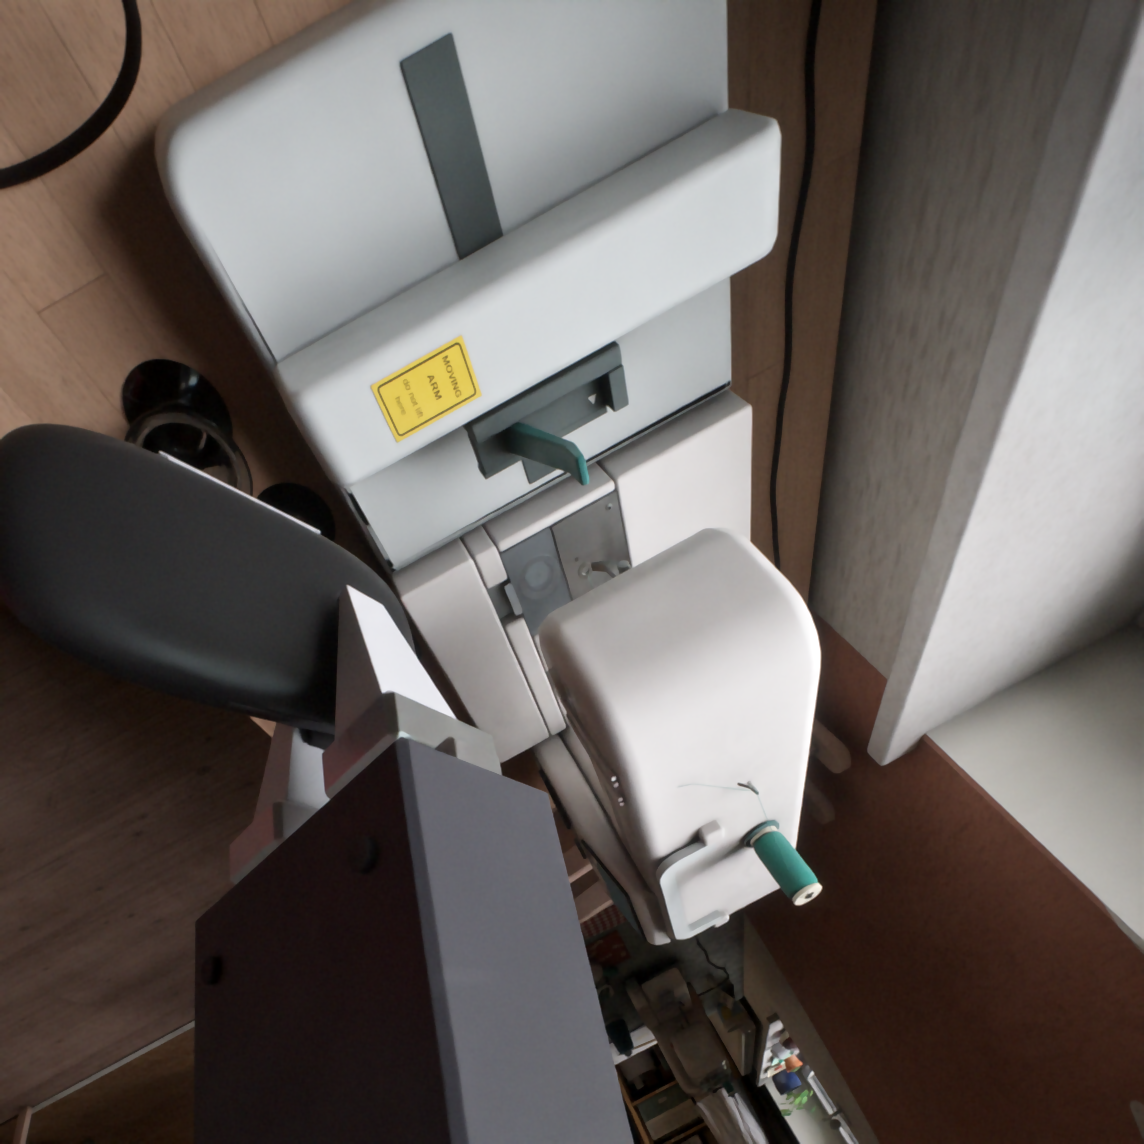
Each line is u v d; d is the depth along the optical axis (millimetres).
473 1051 80
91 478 115
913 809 757
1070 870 570
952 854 727
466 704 507
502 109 276
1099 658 655
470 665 478
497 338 295
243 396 366
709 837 413
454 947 85
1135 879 553
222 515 134
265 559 139
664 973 1526
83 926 1653
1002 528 453
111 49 261
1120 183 291
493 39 259
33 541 104
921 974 968
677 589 336
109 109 255
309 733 146
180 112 255
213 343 343
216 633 122
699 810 399
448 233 300
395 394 296
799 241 421
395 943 87
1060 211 296
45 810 1344
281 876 114
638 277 299
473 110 272
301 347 310
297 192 270
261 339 303
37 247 293
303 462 404
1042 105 318
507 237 299
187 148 250
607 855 514
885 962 1080
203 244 272
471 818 100
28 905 1525
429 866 88
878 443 527
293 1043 101
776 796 427
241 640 126
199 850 1612
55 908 1567
